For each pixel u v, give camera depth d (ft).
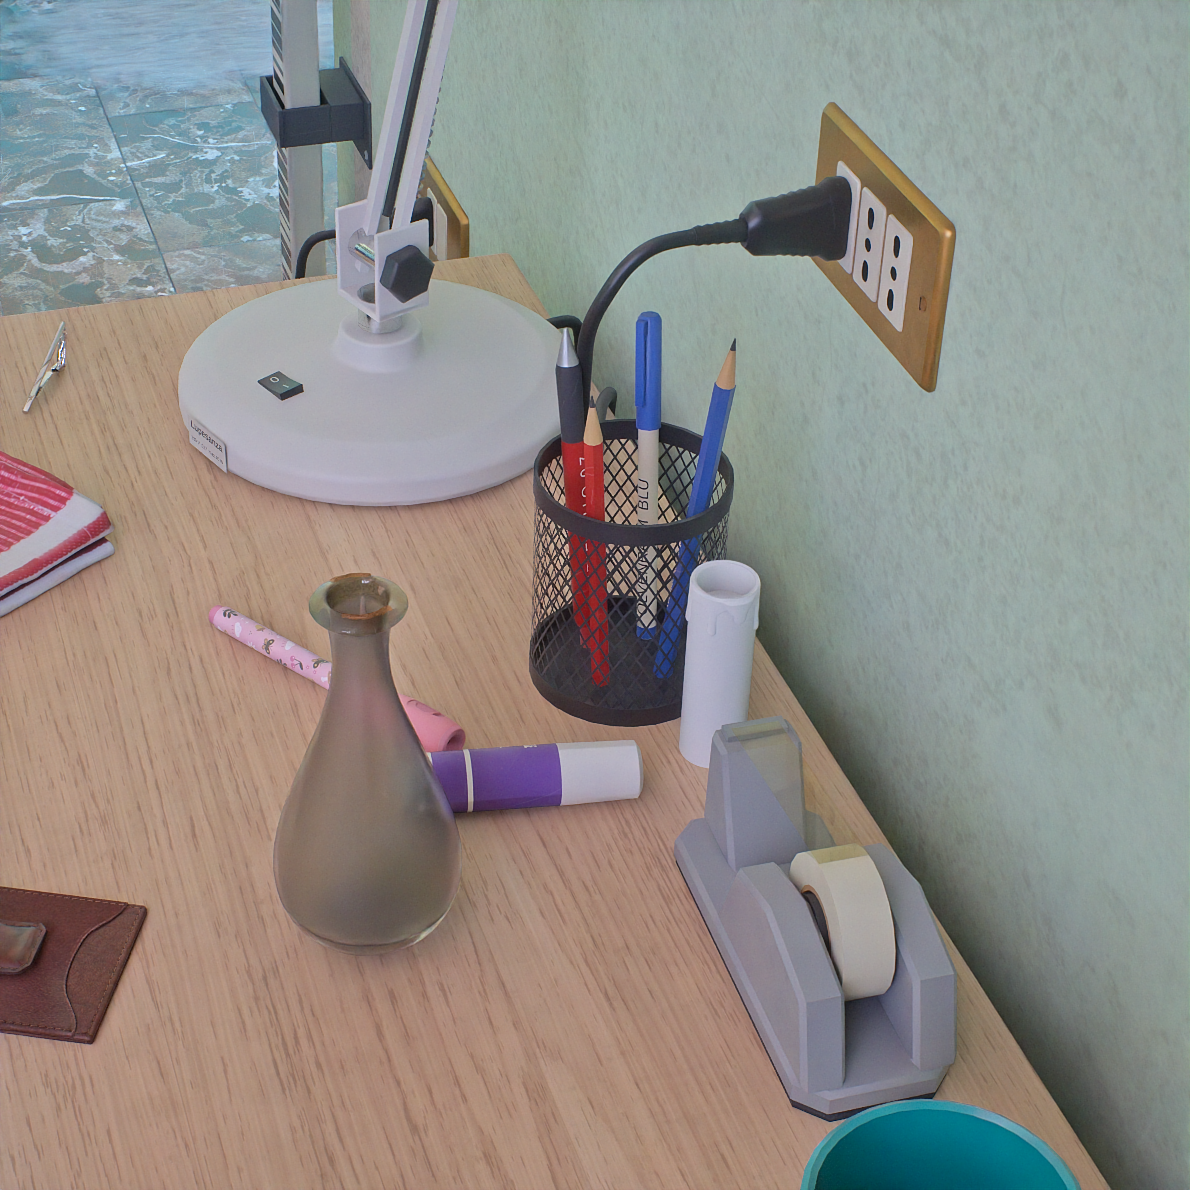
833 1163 2.298
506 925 2.963
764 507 3.694
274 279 9.338
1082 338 2.658
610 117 4.101
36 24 11.294
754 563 3.776
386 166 3.750
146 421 3.884
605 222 4.220
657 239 3.103
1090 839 2.832
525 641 3.438
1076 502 2.733
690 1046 2.808
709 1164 2.664
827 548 3.475
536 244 4.653
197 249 9.518
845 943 2.685
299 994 2.854
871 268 3.120
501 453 3.724
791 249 3.157
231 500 3.706
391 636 3.436
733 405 3.752
